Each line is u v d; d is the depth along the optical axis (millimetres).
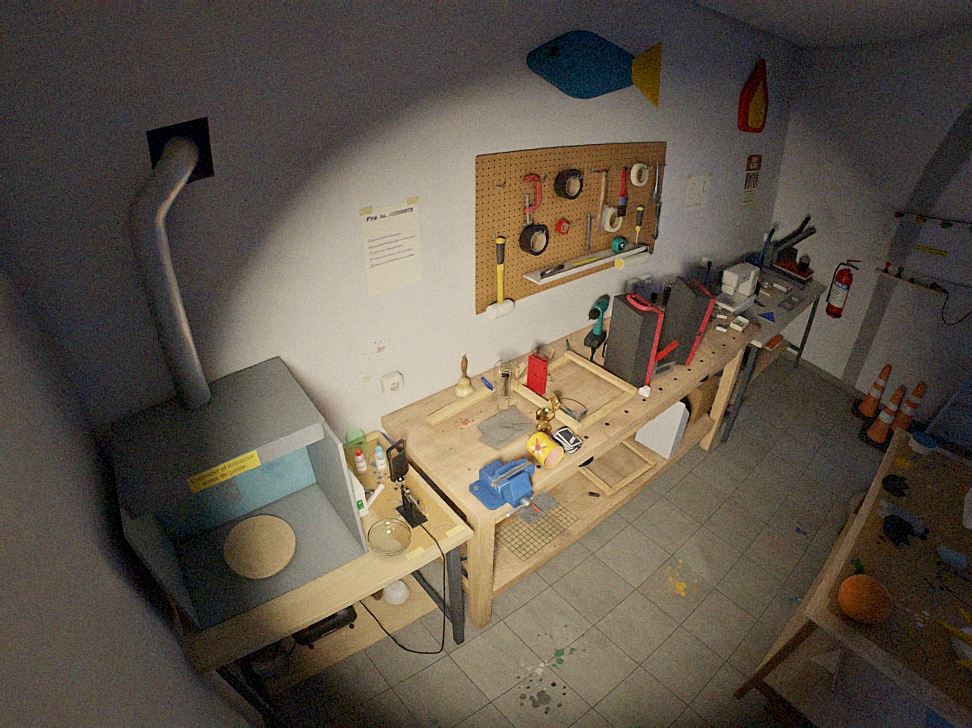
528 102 1675
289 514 1554
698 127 2402
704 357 2284
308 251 1442
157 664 872
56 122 848
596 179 2051
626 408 1967
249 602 1254
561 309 2332
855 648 1146
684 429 2833
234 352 1425
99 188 957
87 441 1097
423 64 1365
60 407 962
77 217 950
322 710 1673
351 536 1495
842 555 1406
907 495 1605
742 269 2774
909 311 2884
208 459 1119
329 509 1584
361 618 1893
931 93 2429
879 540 1439
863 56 2591
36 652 544
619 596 2186
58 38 803
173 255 1172
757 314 2893
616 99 1933
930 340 2821
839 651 1611
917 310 2836
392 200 1542
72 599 662
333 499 1532
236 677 1199
